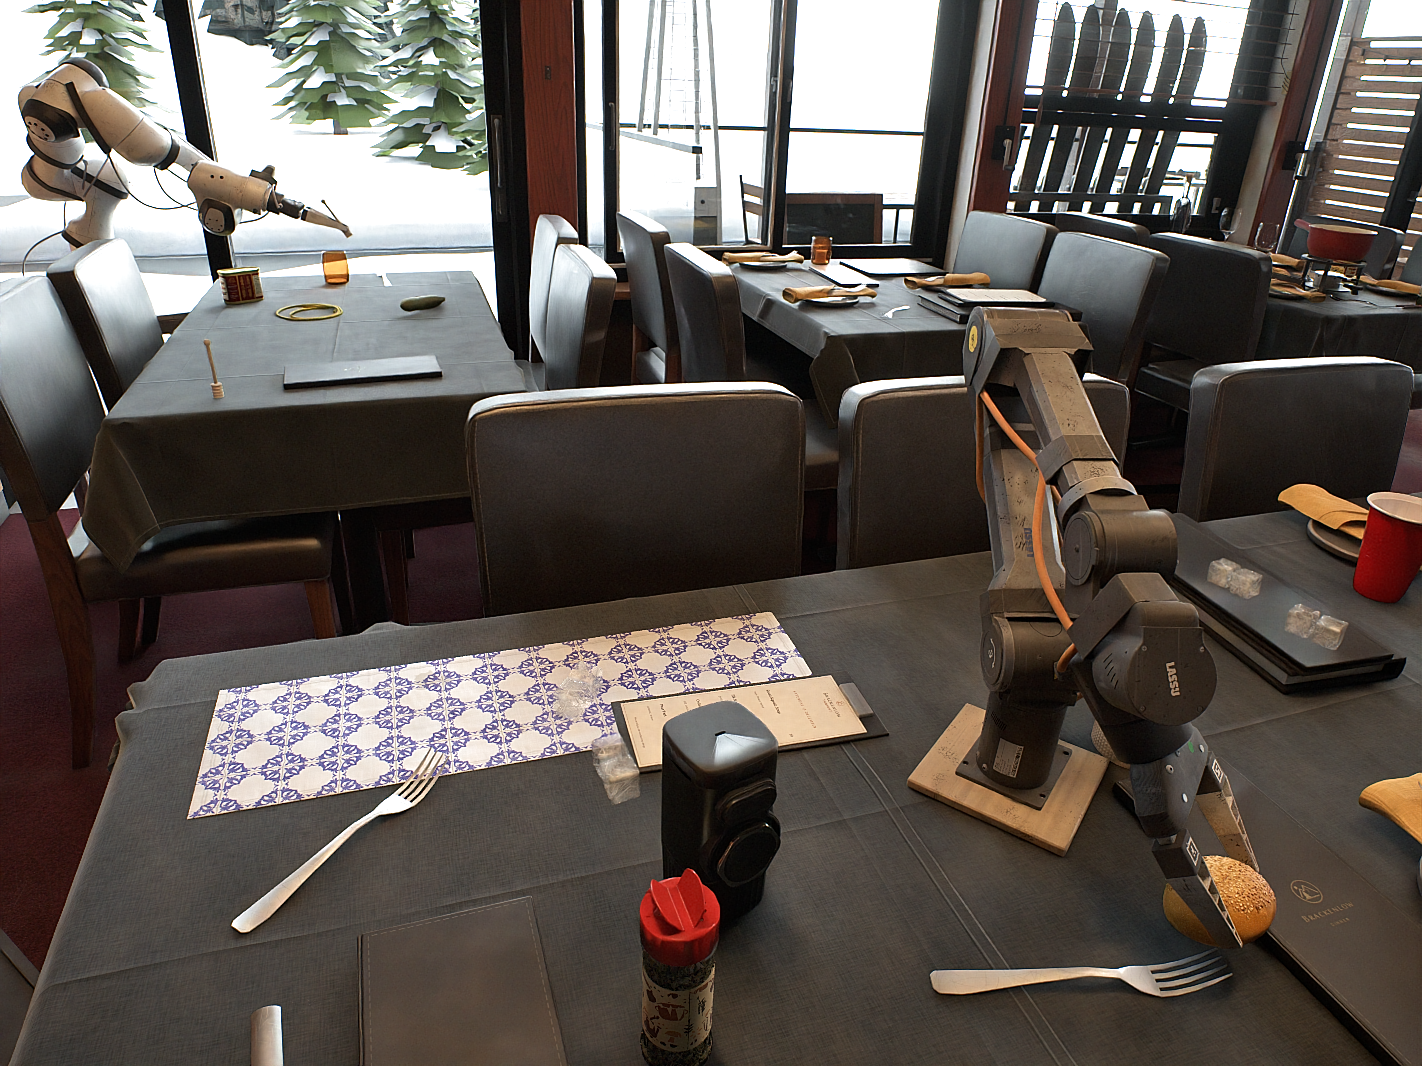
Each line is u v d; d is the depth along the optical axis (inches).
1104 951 25.43
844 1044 22.69
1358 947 25.05
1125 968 24.63
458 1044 21.78
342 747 32.09
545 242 100.61
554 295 88.23
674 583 49.45
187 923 25.11
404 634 38.82
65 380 68.90
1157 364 125.93
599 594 48.46
